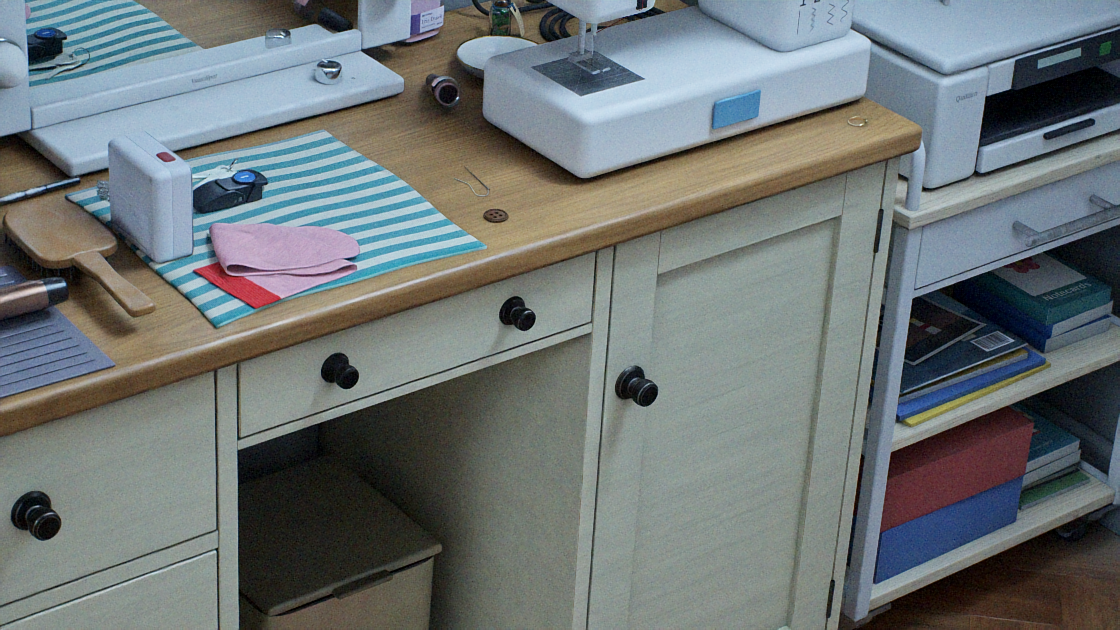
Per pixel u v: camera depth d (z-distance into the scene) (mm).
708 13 2628
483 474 2682
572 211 2391
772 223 2549
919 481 3004
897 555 3041
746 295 2583
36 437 2087
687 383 2584
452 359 2349
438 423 2729
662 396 2569
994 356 3029
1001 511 3145
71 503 2140
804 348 2679
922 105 2753
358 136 2507
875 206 2639
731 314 2581
